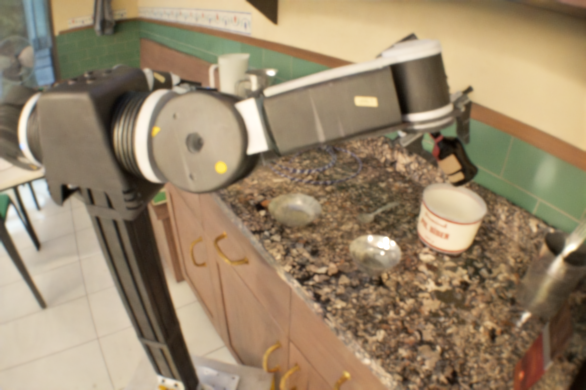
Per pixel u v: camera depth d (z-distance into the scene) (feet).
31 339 4.203
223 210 2.530
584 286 1.765
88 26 9.187
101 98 1.053
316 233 2.219
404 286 1.842
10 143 1.164
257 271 2.449
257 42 4.366
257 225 2.266
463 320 1.627
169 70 7.354
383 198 2.597
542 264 1.535
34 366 3.827
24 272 4.309
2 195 4.882
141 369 2.680
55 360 4.002
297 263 1.980
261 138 1.067
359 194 2.632
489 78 2.114
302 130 1.072
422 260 2.023
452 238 2.002
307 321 2.008
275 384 3.004
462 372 1.366
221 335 4.309
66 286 5.261
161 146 1.087
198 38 6.069
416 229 2.282
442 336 1.549
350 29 3.037
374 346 1.513
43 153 1.161
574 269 1.389
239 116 1.045
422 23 2.408
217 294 3.721
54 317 4.656
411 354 1.469
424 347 1.499
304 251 2.070
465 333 1.555
